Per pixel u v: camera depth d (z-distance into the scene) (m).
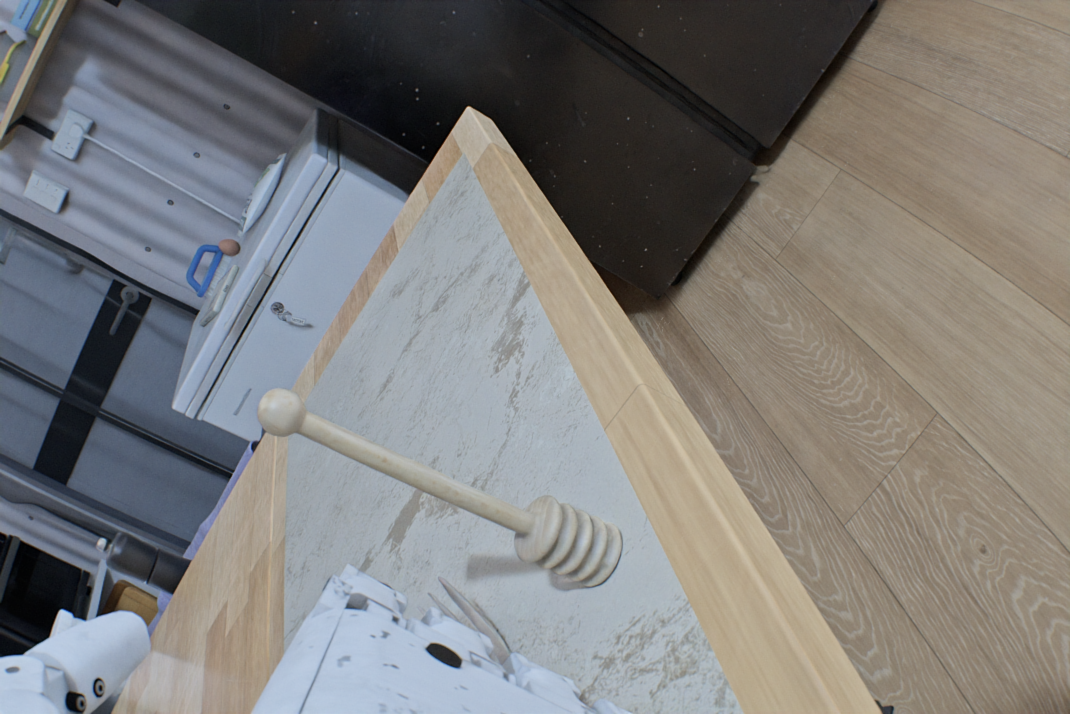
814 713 0.178
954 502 1.195
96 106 2.196
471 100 1.735
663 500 0.259
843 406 1.478
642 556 0.255
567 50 1.726
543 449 0.332
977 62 1.518
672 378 1.945
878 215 1.605
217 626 0.610
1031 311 1.211
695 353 1.914
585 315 0.351
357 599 0.152
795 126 1.963
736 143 1.930
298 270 1.953
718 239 2.033
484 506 0.251
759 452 1.607
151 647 0.784
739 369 1.764
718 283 1.957
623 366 0.311
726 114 1.849
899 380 1.393
